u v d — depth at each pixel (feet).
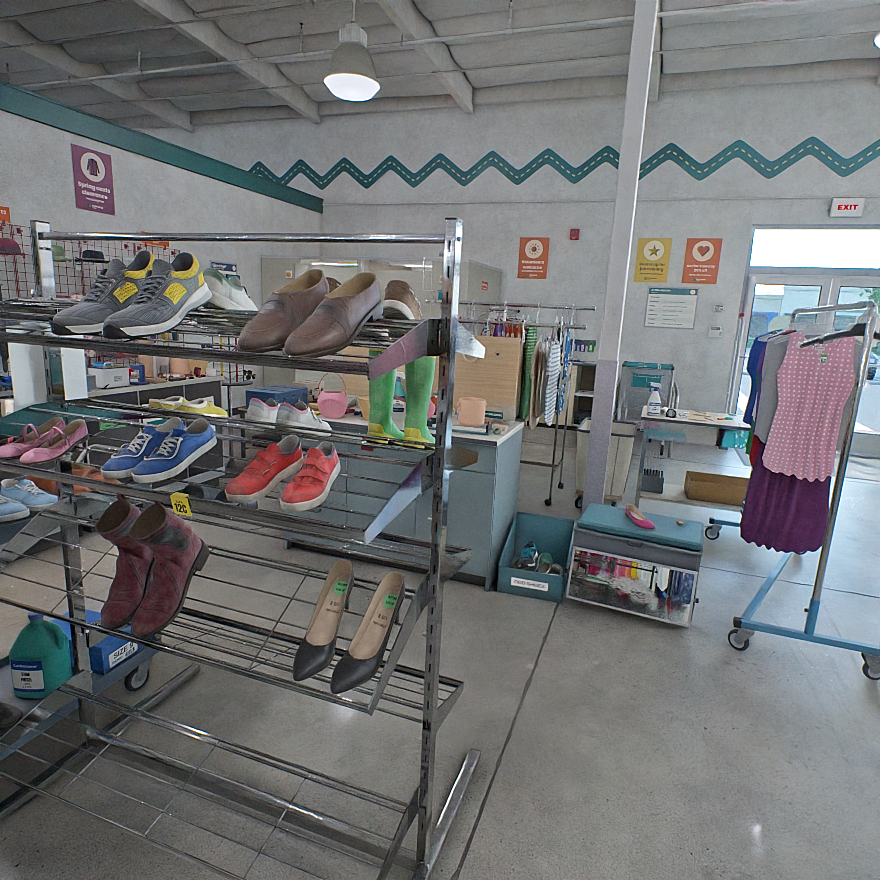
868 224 22.371
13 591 9.625
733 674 8.333
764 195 23.253
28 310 5.096
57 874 4.976
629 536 9.611
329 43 22.723
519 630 9.214
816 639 8.474
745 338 24.538
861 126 21.801
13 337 3.972
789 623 9.863
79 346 3.784
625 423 16.199
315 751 6.496
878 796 6.264
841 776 6.520
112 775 6.032
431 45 21.494
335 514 11.184
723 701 7.721
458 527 10.337
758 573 11.814
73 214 17.659
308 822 5.336
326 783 4.809
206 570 10.722
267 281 26.073
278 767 4.957
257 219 25.463
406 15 19.394
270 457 3.812
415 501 10.536
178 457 4.089
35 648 6.265
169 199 20.929
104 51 24.285
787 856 5.495
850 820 5.937
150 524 4.436
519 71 24.126
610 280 12.865
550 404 14.752
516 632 9.151
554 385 15.047
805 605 10.539
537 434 24.718
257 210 25.395
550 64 23.484
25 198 16.306
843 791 6.308
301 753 6.457
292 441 4.095
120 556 4.504
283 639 6.496
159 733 6.647
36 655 6.252
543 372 14.288
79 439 4.599
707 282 24.503
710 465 20.769
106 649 6.824
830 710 7.648
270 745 6.551
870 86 21.495
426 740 4.708
